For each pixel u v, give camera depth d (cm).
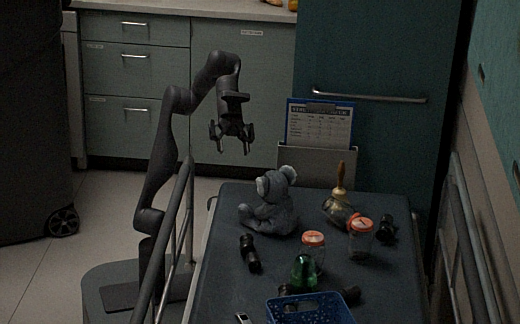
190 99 314.0
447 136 343.6
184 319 262.3
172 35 433.6
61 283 386.0
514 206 230.1
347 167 314.2
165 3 429.7
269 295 258.9
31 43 365.5
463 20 329.8
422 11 304.3
